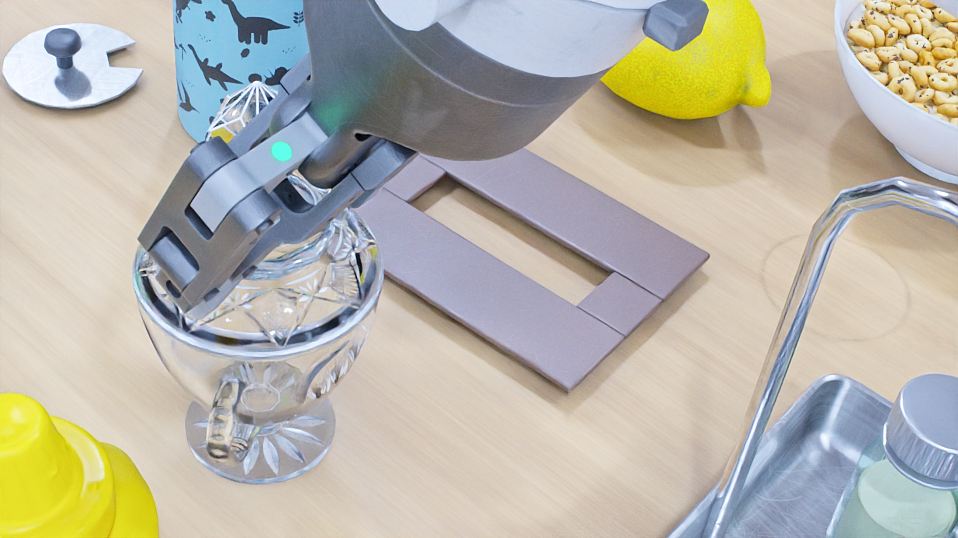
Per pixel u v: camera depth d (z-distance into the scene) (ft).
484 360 1.901
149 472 1.721
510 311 1.925
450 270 1.971
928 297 2.067
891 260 2.117
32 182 2.065
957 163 2.095
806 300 1.389
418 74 1.104
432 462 1.772
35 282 1.925
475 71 1.082
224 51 2.002
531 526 1.717
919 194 1.243
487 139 1.167
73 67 2.234
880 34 2.207
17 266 1.943
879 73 2.161
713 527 1.645
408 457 1.774
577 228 2.055
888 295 2.062
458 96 1.110
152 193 2.072
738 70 2.174
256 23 1.965
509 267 1.985
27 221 2.007
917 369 1.961
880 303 2.049
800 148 2.287
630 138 2.264
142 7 2.395
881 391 1.926
